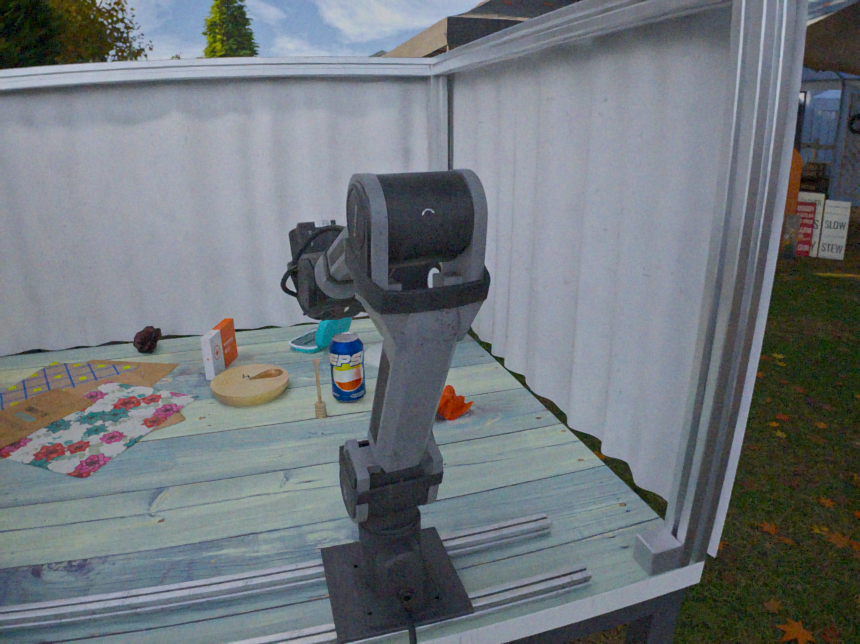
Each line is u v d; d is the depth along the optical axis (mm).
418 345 385
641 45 671
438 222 367
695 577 641
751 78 461
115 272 1302
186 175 1273
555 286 978
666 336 703
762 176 494
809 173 8732
